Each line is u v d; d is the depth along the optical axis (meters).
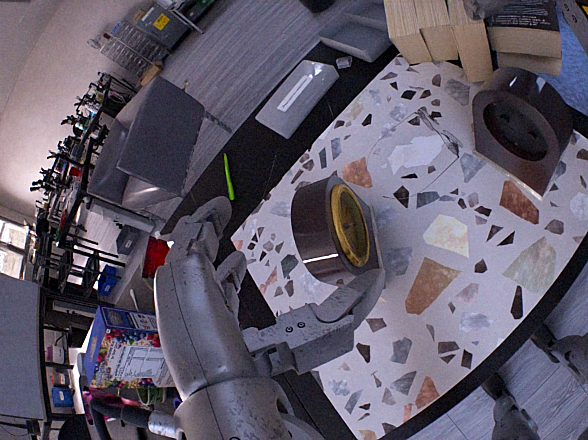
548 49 0.217
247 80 2.179
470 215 0.301
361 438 0.281
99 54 3.854
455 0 0.273
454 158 0.333
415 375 0.279
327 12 1.922
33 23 2.179
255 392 0.090
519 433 0.266
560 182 0.239
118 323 0.359
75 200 1.769
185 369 0.101
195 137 1.719
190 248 0.164
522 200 0.266
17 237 4.073
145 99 1.390
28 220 4.632
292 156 0.502
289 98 0.516
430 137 0.361
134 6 3.623
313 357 0.132
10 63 2.254
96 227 3.479
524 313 0.231
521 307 0.235
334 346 0.135
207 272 0.138
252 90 2.069
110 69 4.186
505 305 0.247
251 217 0.509
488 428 0.646
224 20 3.330
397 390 0.283
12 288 1.342
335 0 1.936
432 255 0.315
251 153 0.573
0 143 3.407
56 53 3.272
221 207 0.216
